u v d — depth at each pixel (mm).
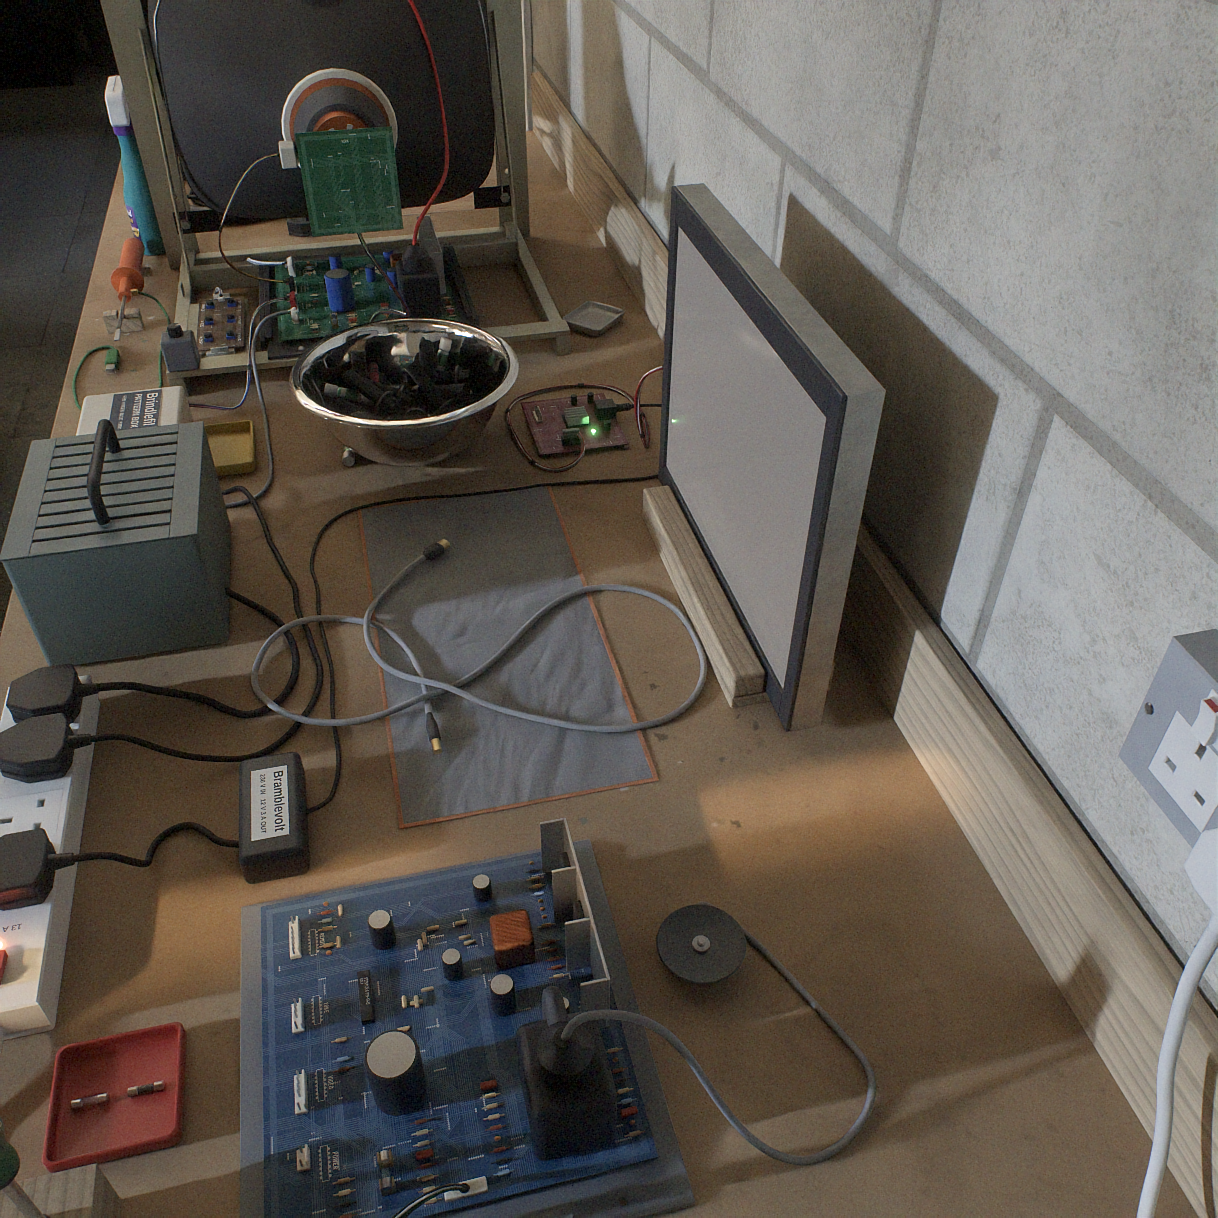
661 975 730
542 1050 599
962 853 807
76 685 861
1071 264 628
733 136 1113
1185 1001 547
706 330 933
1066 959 709
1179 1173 628
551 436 1226
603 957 667
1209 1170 602
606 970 660
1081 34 591
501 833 818
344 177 1178
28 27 4748
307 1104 651
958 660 818
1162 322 565
